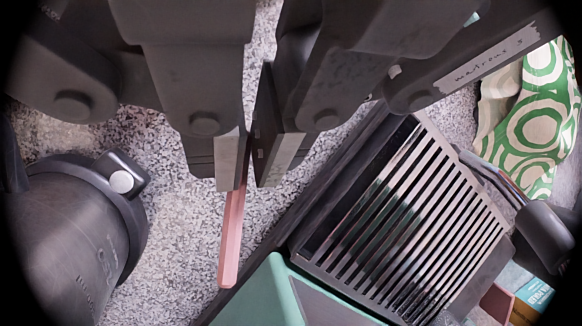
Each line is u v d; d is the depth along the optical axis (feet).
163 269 0.673
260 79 0.224
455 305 0.891
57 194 0.407
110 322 0.662
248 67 0.630
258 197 0.702
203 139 0.190
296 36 0.171
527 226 0.282
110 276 0.432
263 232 0.727
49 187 0.412
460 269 0.727
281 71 0.178
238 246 0.261
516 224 0.305
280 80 0.182
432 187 0.633
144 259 0.655
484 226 0.718
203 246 0.690
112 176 0.517
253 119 0.253
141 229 0.569
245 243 0.719
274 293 0.508
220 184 0.240
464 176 0.655
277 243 0.628
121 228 0.513
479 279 0.898
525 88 0.750
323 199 0.627
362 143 0.633
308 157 0.717
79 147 0.564
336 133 0.724
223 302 0.650
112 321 0.663
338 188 0.607
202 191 0.660
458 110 0.821
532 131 0.802
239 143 0.179
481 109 0.833
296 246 0.589
